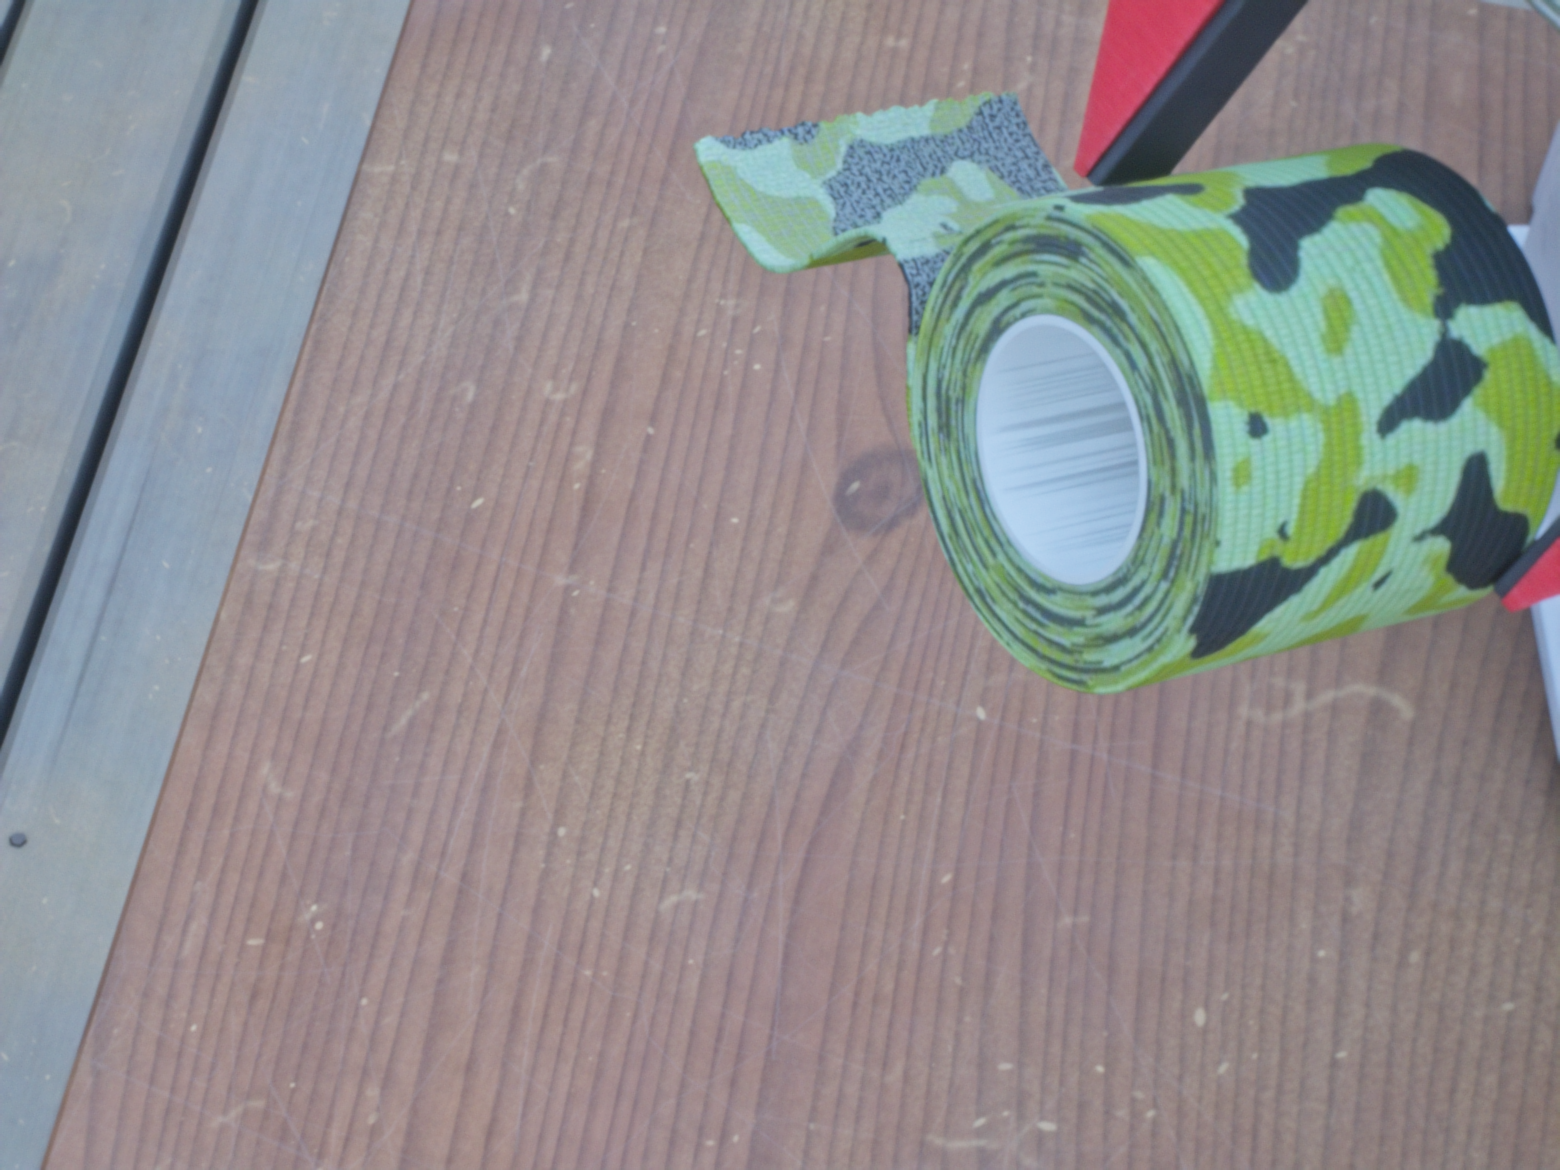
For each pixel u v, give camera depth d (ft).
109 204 5.733
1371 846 2.219
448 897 2.185
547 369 2.377
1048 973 2.170
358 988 2.153
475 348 2.384
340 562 2.300
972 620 2.291
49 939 5.098
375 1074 2.126
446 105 2.484
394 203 2.441
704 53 2.513
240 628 2.274
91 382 5.564
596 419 2.359
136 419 5.536
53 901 5.127
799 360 2.386
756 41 2.519
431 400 2.363
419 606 2.285
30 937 5.099
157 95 5.843
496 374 2.374
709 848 2.206
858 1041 2.145
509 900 2.185
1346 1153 2.118
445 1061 2.131
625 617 2.285
